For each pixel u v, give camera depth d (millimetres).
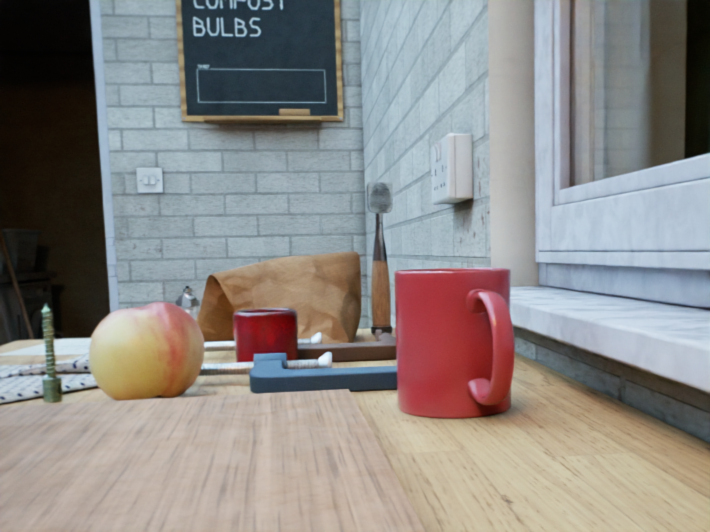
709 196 559
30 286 4921
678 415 511
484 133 1016
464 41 1115
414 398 551
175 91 2839
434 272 532
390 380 656
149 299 2905
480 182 1049
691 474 400
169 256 2898
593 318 548
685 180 602
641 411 555
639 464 420
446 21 1242
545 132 925
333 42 2883
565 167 897
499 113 989
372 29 2436
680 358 416
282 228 2942
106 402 529
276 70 2867
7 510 307
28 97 5891
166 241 2891
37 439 426
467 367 538
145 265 2890
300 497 315
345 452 384
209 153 2878
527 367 767
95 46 2789
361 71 2909
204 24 2816
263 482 337
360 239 2985
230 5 2821
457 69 1171
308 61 2878
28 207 5974
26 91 5885
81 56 5910
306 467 359
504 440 479
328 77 2894
